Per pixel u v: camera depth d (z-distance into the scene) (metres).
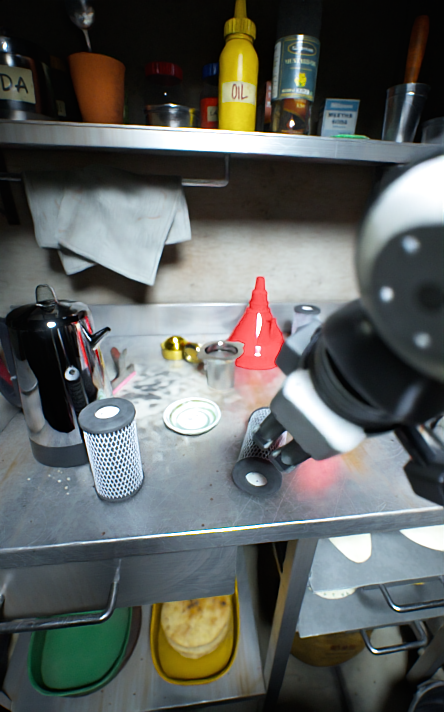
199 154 0.688
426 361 0.095
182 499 0.408
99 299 0.841
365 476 0.452
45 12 0.581
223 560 0.410
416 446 0.175
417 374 0.109
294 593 0.495
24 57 0.416
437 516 0.414
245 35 0.444
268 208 0.793
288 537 0.392
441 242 0.073
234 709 0.786
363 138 0.505
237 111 0.474
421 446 0.176
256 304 0.715
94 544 0.353
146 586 0.415
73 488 0.417
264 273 0.867
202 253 0.822
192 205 0.768
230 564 0.416
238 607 0.771
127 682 0.684
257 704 0.796
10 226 0.737
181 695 0.669
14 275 0.787
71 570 0.381
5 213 0.691
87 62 0.425
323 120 0.641
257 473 0.430
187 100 0.674
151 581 0.412
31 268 0.784
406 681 0.828
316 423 0.169
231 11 0.618
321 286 0.905
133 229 0.614
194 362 0.733
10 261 0.771
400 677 0.849
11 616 0.409
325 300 0.926
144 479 0.435
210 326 0.898
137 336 0.877
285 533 0.388
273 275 0.873
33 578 0.379
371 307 0.104
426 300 0.083
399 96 0.502
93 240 0.612
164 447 0.492
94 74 0.433
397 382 0.115
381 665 0.873
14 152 0.675
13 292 0.804
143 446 0.492
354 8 0.638
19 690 0.655
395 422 0.163
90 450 0.367
